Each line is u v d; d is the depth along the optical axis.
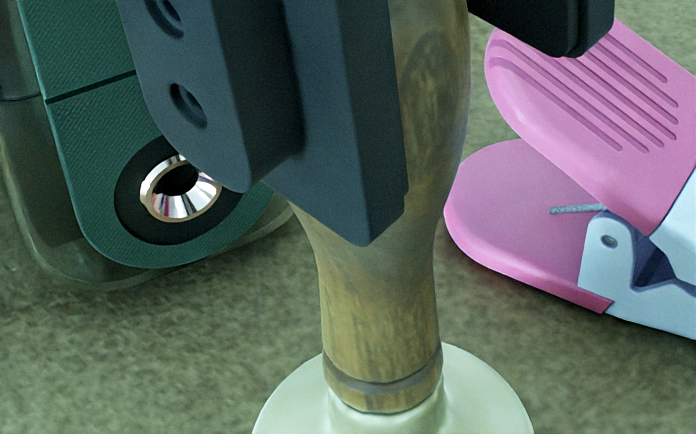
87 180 0.278
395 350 0.191
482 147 0.338
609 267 0.287
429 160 0.164
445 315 0.304
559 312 0.302
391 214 0.146
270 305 0.309
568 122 0.274
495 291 0.308
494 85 0.278
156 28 0.133
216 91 0.132
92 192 0.280
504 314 0.303
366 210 0.142
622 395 0.286
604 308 0.296
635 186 0.272
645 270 0.297
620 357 0.293
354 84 0.129
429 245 0.182
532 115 0.273
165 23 0.133
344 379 0.199
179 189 0.295
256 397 0.293
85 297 0.314
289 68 0.134
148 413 0.291
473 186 0.319
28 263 0.322
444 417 0.210
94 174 0.277
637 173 0.274
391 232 0.171
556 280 0.299
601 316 0.301
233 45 0.127
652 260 0.300
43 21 0.249
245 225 0.304
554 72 0.279
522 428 0.218
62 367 0.301
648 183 0.274
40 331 0.308
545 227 0.309
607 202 0.275
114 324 0.308
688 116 0.285
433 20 0.152
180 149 0.148
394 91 0.137
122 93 0.267
